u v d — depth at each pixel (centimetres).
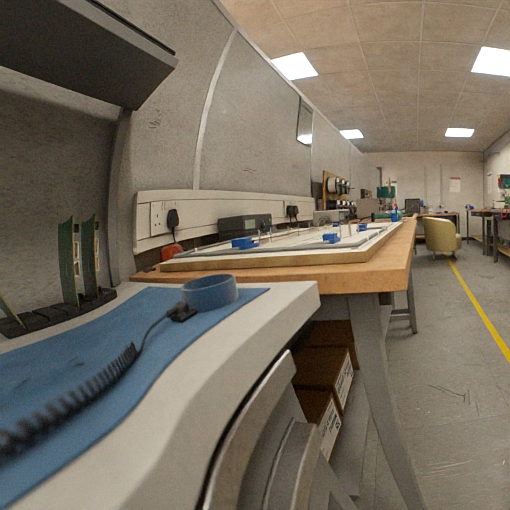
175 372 5.6
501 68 265.8
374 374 36.2
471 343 178.2
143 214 20.4
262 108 87.3
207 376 7.2
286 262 32.2
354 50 197.8
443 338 185.1
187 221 44.2
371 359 35.7
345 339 101.0
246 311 15.8
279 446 15.0
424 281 336.6
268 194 98.4
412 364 149.9
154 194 25.2
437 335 189.6
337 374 76.6
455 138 586.0
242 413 9.6
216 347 9.9
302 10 112.8
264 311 16.3
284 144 117.5
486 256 510.3
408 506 42.6
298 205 133.6
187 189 45.6
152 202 24.4
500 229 626.2
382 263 35.1
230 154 69.5
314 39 159.9
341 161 236.3
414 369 144.7
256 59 67.9
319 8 119.5
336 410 66.7
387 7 143.8
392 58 227.3
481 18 172.4
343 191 192.7
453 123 473.9
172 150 32.6
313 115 153.3
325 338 100.0
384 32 178.5
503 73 278.3
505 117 443.9
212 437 5.3
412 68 255.0
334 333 105.4
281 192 119.5
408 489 41.6
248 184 86.4
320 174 180.5
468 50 225.6
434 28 183.4
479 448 88.8
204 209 53.2
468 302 260.4
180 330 9.5
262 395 12.4
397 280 32.2
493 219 437.5
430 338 184.6
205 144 51.6
